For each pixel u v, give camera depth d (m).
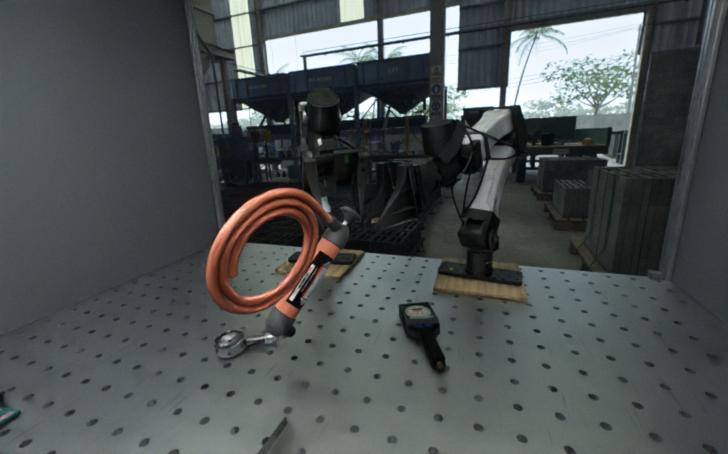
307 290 0.524
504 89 10.489
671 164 9.336
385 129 9.548
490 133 0.715
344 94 10.096
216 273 0.381
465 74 10.914
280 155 7.597
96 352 0.607
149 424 0.445
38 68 0.713
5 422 0.459
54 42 0.738
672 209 0.753
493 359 0.541
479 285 0.778
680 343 0.559
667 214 2.249
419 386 0.490
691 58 8.652
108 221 0.862
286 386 0.502
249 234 0.397
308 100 0.560
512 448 0.389
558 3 9.546
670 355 0.531
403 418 0.436
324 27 12.103
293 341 0.613
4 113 0.666
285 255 1.071
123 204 0.897
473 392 0.474
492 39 10.391
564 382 0.485
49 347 0.629
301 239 3.267
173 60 1.022
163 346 0.616
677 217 0.747
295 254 1.015
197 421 0.446
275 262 1.014
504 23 10.059
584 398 0.455
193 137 1.105
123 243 0.902
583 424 0.416
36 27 0.707
